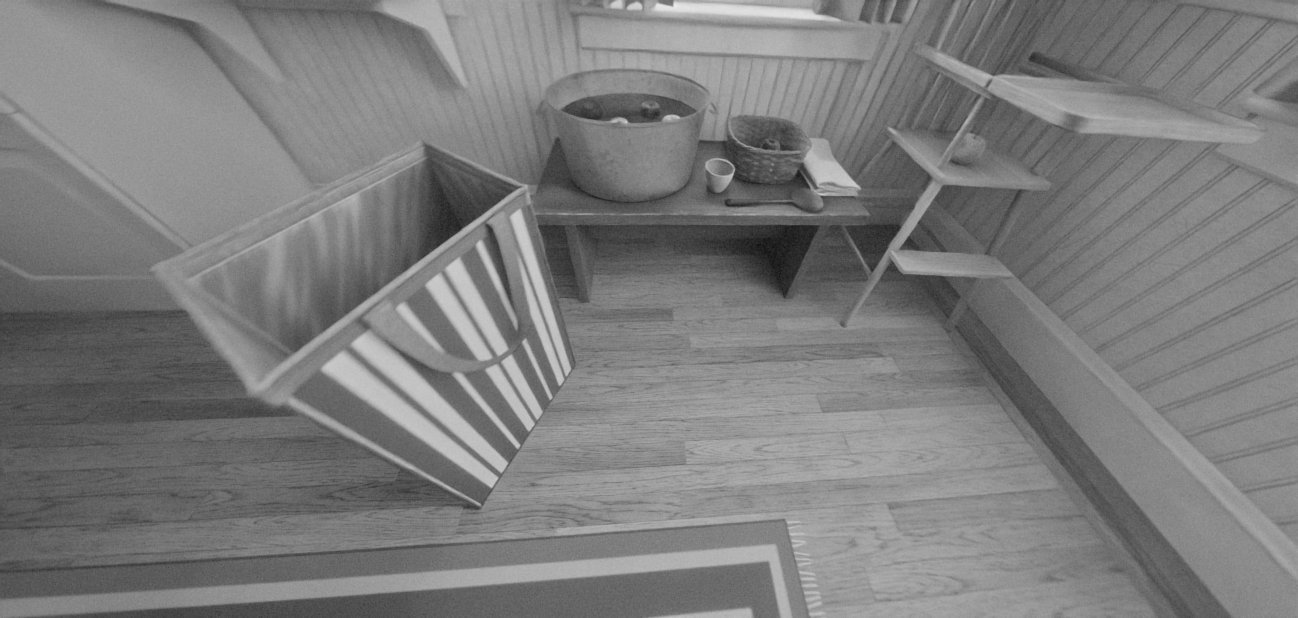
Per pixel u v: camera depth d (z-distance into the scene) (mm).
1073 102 662
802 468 880
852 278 1381
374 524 753
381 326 407
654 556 737
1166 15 811
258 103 1098
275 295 536
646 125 768
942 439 950
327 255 586
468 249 517
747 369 1070
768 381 1046
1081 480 893
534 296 725
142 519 733
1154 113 645
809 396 1019
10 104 657
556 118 840
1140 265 860
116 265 943
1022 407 1029
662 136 811
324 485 798
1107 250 922
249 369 339
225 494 774
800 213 956
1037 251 1088
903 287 1361
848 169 1431
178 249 917
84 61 749
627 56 1076
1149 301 844
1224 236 732
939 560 762
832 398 1018
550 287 774
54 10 708
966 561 763
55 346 995
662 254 1421
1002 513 831
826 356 1119
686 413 964
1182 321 792
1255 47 690
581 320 1167
